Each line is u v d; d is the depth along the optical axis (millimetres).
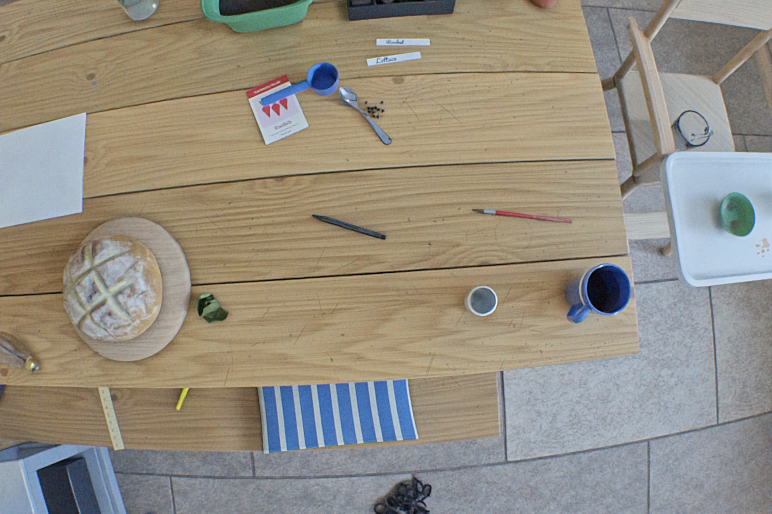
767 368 1484
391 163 812
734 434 1455
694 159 825
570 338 772
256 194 807
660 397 1479
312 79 825
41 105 837
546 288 783
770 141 1598
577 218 798
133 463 1463
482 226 797
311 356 772
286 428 1010
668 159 814
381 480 1457
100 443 1039
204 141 820
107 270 673
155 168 815
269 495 1451
